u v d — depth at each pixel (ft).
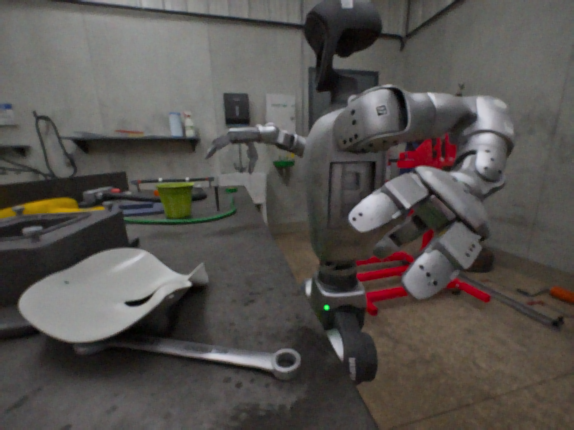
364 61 10.726
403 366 4.109
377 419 3.288
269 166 10.771
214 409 0.480
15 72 8.101
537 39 6.401
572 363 4.097
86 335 0.604
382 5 10.430
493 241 7.895
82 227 0.961
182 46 9.031
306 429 0.441
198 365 0.584
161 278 0.985
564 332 4.808
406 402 3.507
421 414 3.340
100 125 8.978
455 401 3.506
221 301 0.847
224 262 1.169
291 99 9.886
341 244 1.542
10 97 8.212
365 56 10.688
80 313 0.690
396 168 12.261
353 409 0.475
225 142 2.184
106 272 0.922
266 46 9.686
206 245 1.409
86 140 8.874
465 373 3.952
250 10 9.337
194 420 0.461
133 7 8.291
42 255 0.770
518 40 6.812
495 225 7.796
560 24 5.946
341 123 1.250
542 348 4.425
